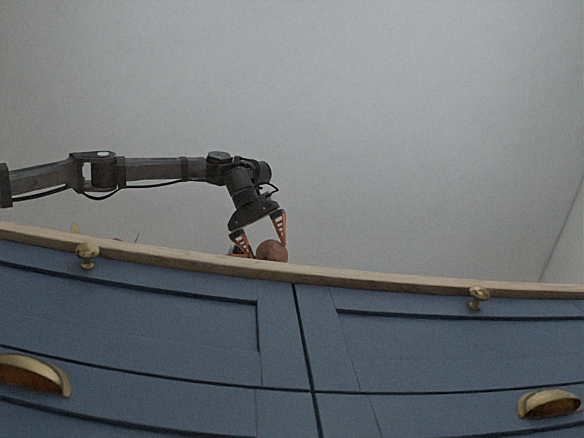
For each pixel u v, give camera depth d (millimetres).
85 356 398
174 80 2289
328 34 2207
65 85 2287
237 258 605
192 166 981
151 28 2189
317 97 2328
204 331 480
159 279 552
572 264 2492
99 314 475
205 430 340
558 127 2387
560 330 546
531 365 458
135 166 932
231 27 2193
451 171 2488
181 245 2648
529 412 378
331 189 2522
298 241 2644
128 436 327
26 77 2265
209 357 430
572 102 2328
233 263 590
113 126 2376
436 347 498
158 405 358
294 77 2289
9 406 324
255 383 404
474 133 2403
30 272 522
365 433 354
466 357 481
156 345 434
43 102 2319
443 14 2161
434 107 2347
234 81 2295
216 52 2239
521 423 366
